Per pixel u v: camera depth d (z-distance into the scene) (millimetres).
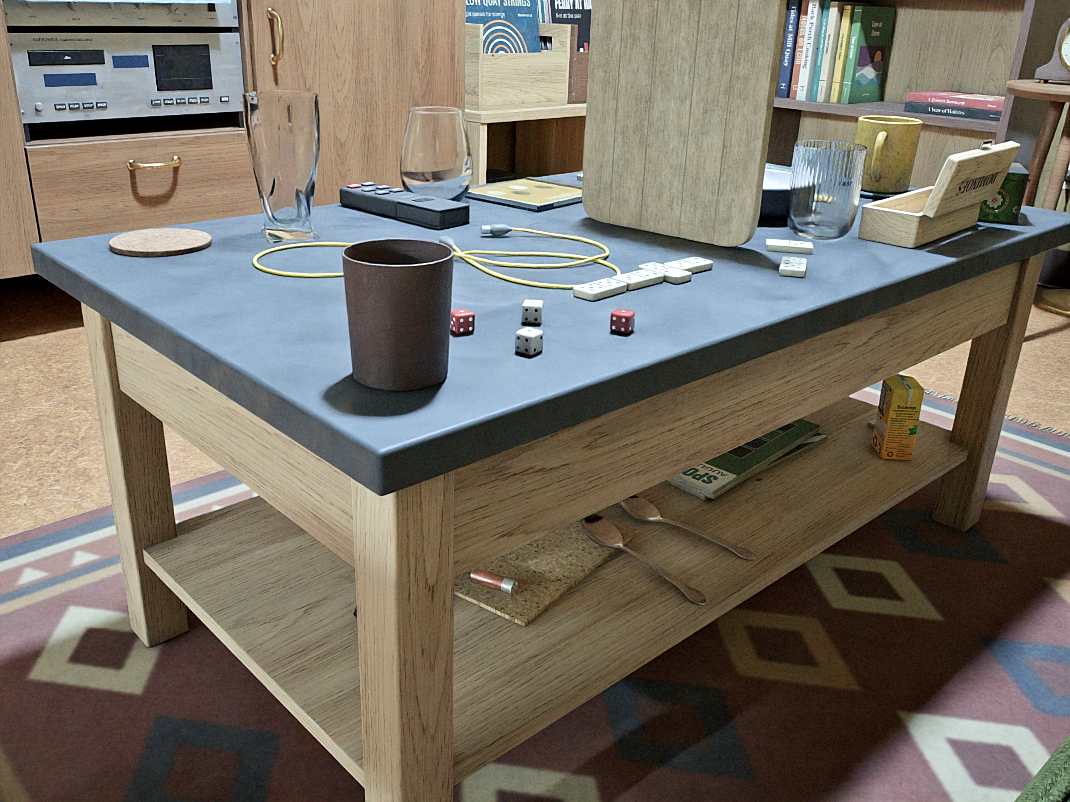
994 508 1446
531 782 914
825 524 1131
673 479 1201
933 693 1051
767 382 884
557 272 899
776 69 932
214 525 1087
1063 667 1100
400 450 547
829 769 942
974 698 1045
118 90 1966
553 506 723
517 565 1021
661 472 810
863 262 969
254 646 889
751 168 966
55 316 2156
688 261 920
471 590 976
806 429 1338
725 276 904
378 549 625
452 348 698
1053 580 1268
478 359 678
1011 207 1157
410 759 685
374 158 2385
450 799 732
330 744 787
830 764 948
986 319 1207
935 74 2745
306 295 807
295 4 2124
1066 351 2144
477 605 960
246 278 849
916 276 938
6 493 1408
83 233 1966
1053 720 1017
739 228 993
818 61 2752
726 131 972
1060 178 2052
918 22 2745
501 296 822
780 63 2843
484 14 2719
